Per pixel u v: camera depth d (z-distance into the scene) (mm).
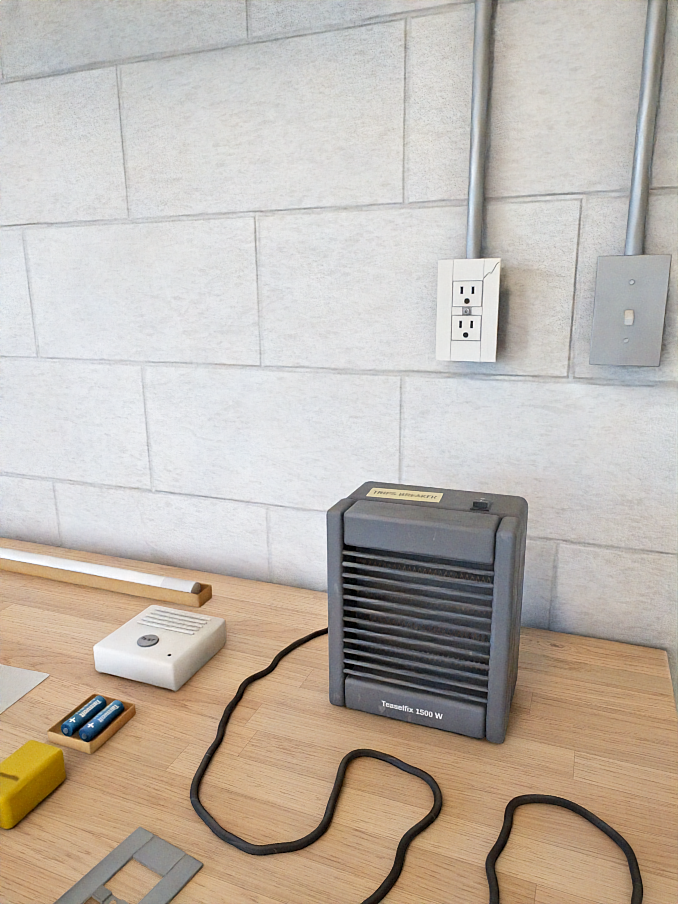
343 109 787
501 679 600
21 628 849
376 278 820
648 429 746
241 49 815
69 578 976
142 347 973
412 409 843
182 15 832
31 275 1018
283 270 863
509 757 608
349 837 521
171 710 681
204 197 880
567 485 793
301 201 832
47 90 930
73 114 924
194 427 973
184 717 669
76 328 1010
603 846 511
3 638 825
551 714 668
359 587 636
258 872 491
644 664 755
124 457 1035
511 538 566
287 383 899
